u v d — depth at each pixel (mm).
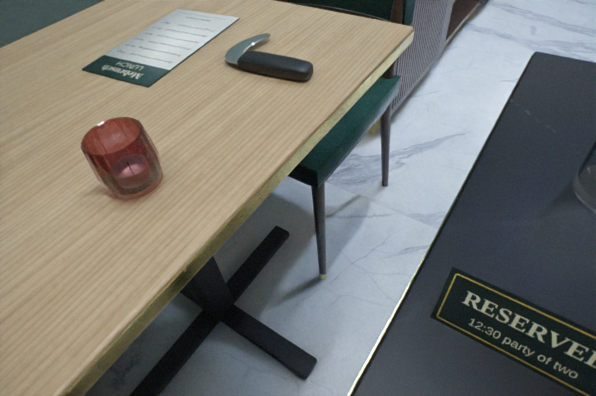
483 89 1736
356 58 563
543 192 367
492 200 366
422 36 1437
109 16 759
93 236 380
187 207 394
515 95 472
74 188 429
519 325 259
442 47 1743
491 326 270
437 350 279
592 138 411
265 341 1010
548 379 260
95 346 303
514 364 268
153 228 380
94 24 739
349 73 537
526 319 255
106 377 1023
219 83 550
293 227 1305
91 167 451
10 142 500
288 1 1084
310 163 823
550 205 356
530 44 1963
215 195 402
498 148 413
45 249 374
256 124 477
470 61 1902
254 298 1142
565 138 414
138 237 374
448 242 339
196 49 621
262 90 527
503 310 262
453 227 349
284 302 1125
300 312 1100
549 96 465
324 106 490
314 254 1226
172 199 404
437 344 282
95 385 1012
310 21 660
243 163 431
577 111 442
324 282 1157
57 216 402
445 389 261
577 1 2235
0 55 682
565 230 337
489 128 1555
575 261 316
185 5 761
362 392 265
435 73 1856
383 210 1320
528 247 329
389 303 1094
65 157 468
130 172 426
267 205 1381
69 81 595
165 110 516
